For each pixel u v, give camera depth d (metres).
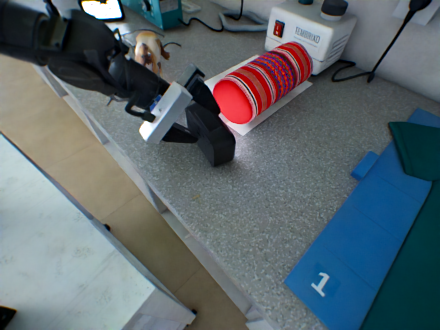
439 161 0.459
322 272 0.327
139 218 1.317
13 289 0.319
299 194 0.410
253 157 0.456
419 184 0.429
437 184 0.427
